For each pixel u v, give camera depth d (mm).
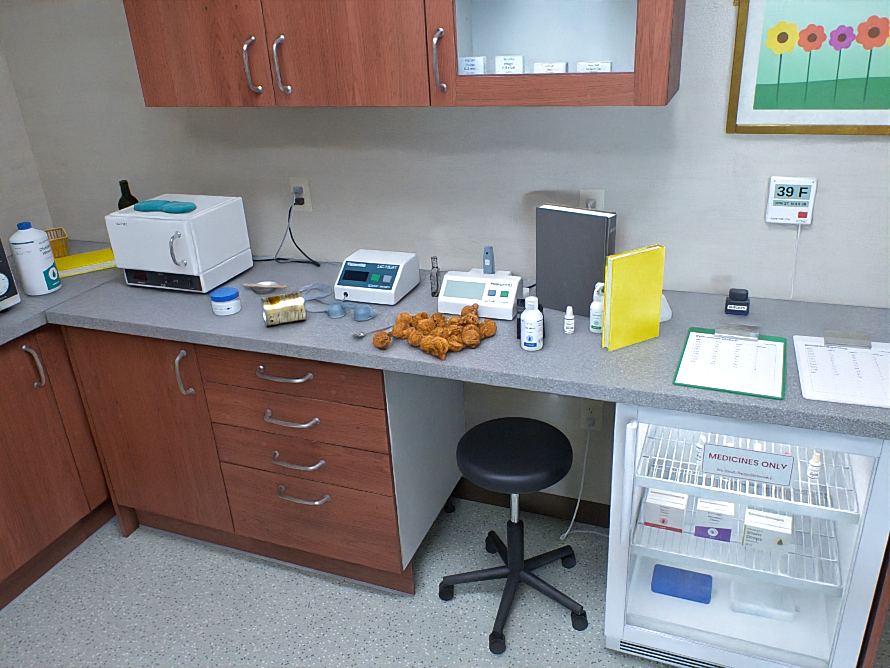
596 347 1831
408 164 2297
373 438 2032
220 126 2497
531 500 2652
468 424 2623
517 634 2175
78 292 2403
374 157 2330
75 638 2255
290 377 2054
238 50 2003
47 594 2433
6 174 2777
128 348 2253
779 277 2023
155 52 2104
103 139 2709
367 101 1925
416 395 2172
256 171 2517
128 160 2706
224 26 1990
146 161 2677
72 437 2472
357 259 2224
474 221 2293
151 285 2371
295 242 2450
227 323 2099
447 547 2534
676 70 1792
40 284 2383
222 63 2038
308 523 2275
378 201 2390
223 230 2347
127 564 2544
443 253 2379
